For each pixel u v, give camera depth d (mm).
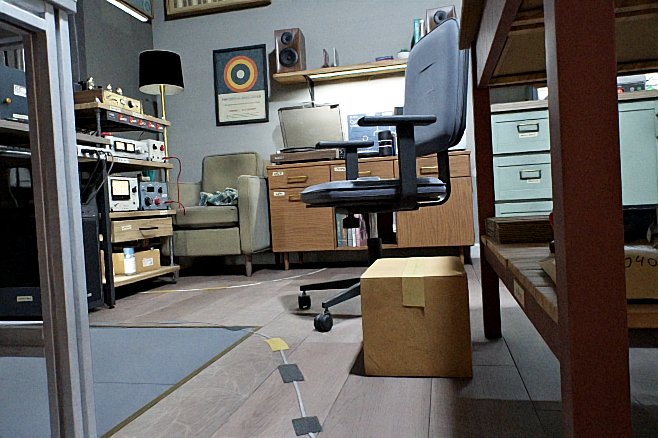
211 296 2306
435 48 1772
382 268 1254
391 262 1366
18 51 2398
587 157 402
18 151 1733
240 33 3516
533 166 2592
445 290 1084
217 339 1531
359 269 2944
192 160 3637
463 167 2765
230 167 3272
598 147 400
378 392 1033
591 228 404
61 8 814
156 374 1229
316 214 2965
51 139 789
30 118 796
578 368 410
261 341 1479
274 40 3462
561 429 828
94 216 2096
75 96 2289
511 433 824
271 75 3476
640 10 862
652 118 2460
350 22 3338
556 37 405
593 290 405
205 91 3593
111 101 2323
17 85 2061
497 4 852
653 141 2462
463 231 2778
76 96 2288
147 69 3312
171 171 3678
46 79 786
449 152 2779
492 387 1025
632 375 1048
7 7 713
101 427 939
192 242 2929
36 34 800
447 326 1086
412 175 1523
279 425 903
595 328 406
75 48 2754
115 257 2542
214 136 3591
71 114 826
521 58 1174
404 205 1538
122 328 1753
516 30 909
